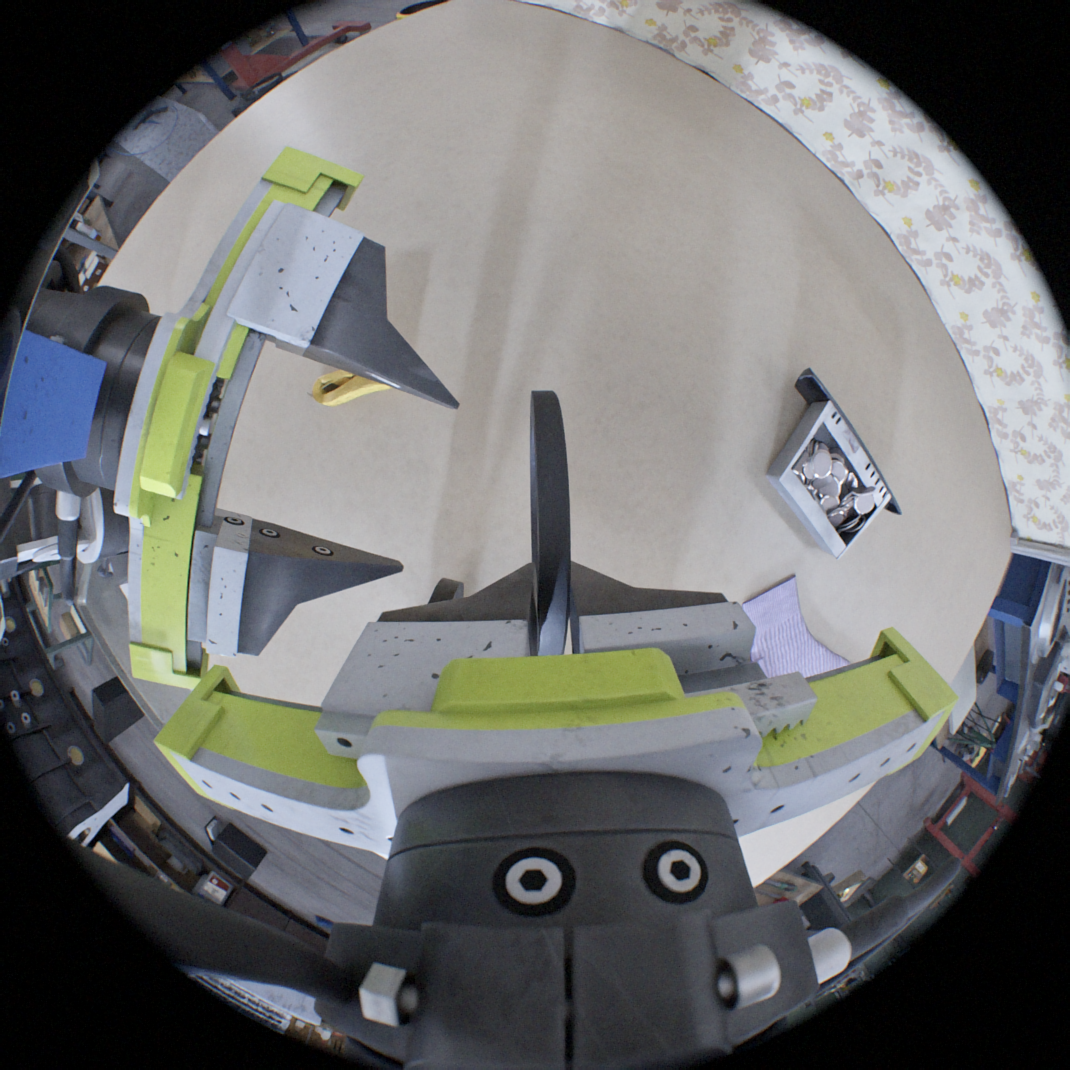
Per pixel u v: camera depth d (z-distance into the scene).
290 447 0.296
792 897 1.097
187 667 0.103
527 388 0.296
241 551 0.096
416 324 0.288
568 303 0.288
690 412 0.300
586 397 0.297
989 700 1.337
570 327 0.291
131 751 1.218
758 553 0.314
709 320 0.291
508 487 0.304
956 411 0.301
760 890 1.038
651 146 0.266
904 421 0.302
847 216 0.272
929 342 0.290
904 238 0.251
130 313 0.058
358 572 0.132
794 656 0.321
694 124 0.260
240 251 0.075
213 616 0.093
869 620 0.326
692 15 0.138
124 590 0.310
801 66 0.131
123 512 0.063
